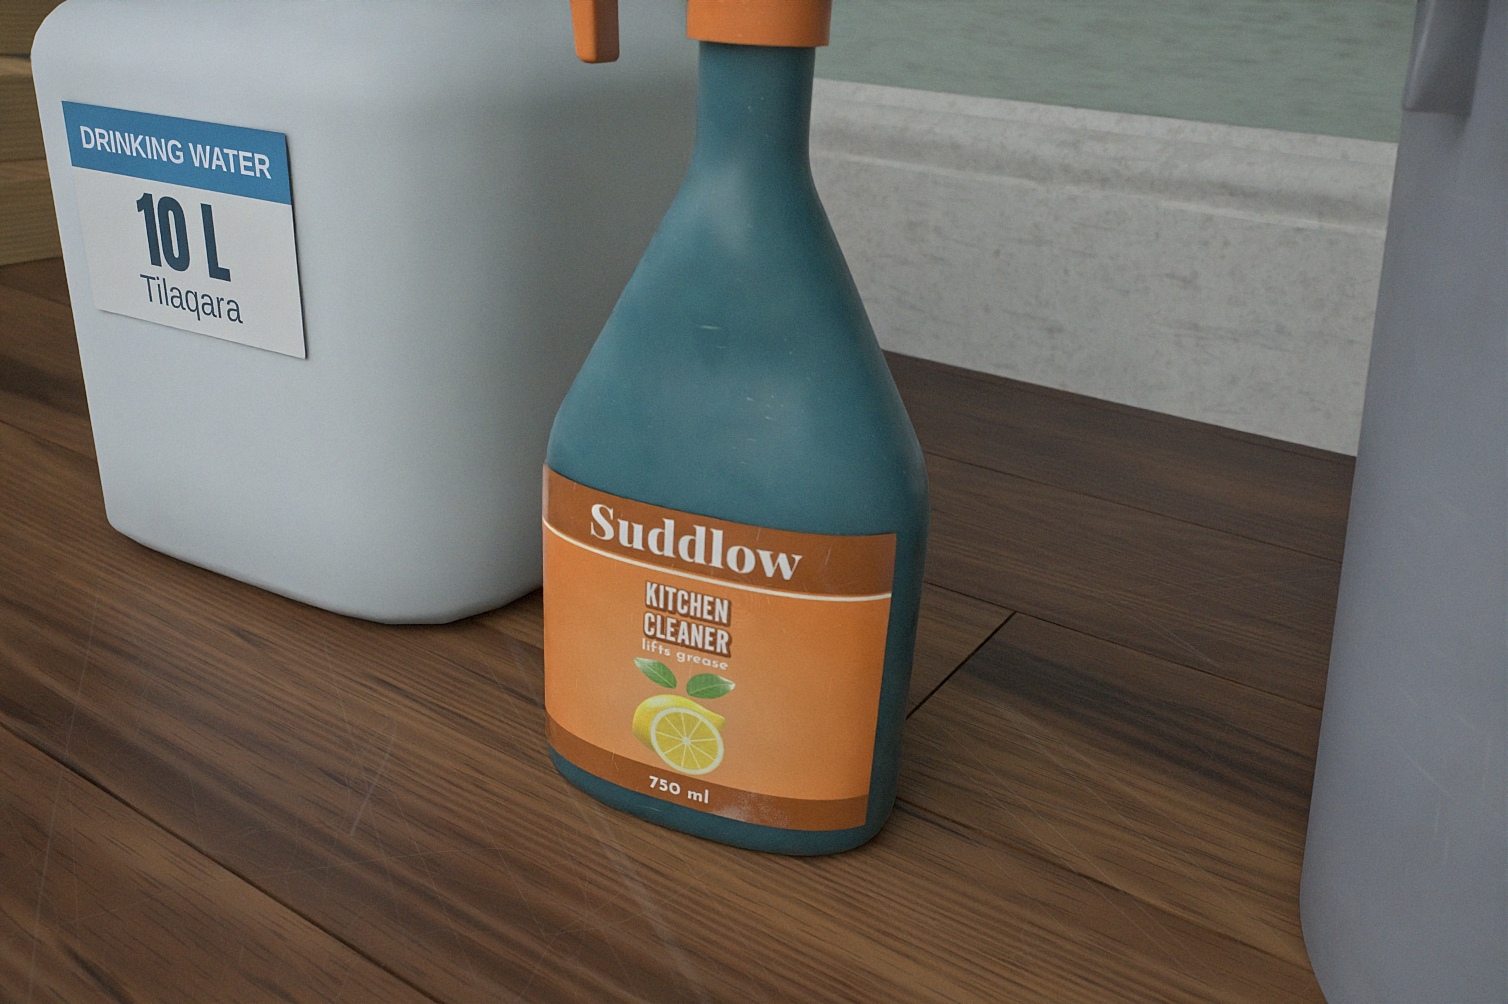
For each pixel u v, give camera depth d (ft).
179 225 1.327
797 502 0.974
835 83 2.564
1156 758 1.299
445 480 1.364
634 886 1.074
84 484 1.778
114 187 1.354
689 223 0.953
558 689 1.147
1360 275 2.106
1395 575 0.838
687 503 1.001
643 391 1.003
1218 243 2.215
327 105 1.197
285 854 1.086
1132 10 2.228
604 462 1.026
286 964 0.970
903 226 2.540
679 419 0.992
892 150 2.510
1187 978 1.012
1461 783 0.786
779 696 1.041
